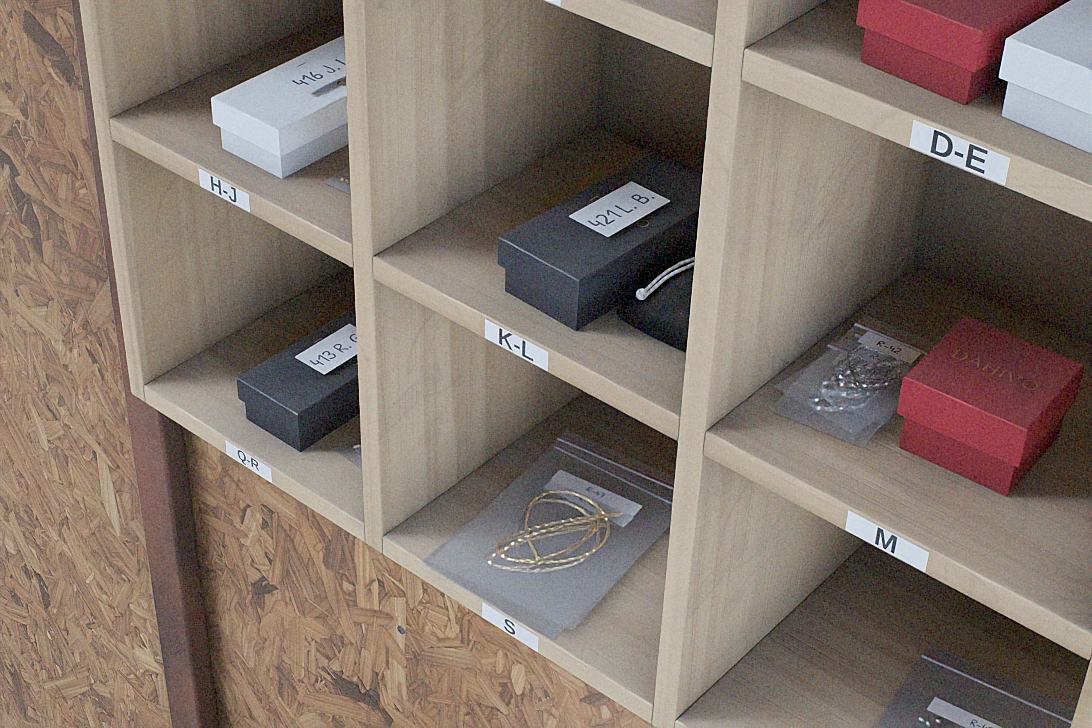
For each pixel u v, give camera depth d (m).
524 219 0.818
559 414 0.967
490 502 0.909
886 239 0.763
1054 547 0.655
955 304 0.774
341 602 1.269
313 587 1.285
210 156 0.854
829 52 0.604
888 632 0.846
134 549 1.446
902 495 0.675
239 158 0.853
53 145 1.245
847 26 0.620
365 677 1.295
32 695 1.737
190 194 0.946
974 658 0.834
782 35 0.613
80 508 1.477
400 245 0.798
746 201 0.651
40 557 1.575
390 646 1.252
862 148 0.708
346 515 0.901
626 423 0.963
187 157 0.852
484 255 0.794
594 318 0.757
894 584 0.871
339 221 0.812
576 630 0.841
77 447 1.430
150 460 1.316
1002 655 0.836
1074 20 0.567
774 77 0.602
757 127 0.635
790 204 0.679
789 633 0.844
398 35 0.744
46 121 1.237
